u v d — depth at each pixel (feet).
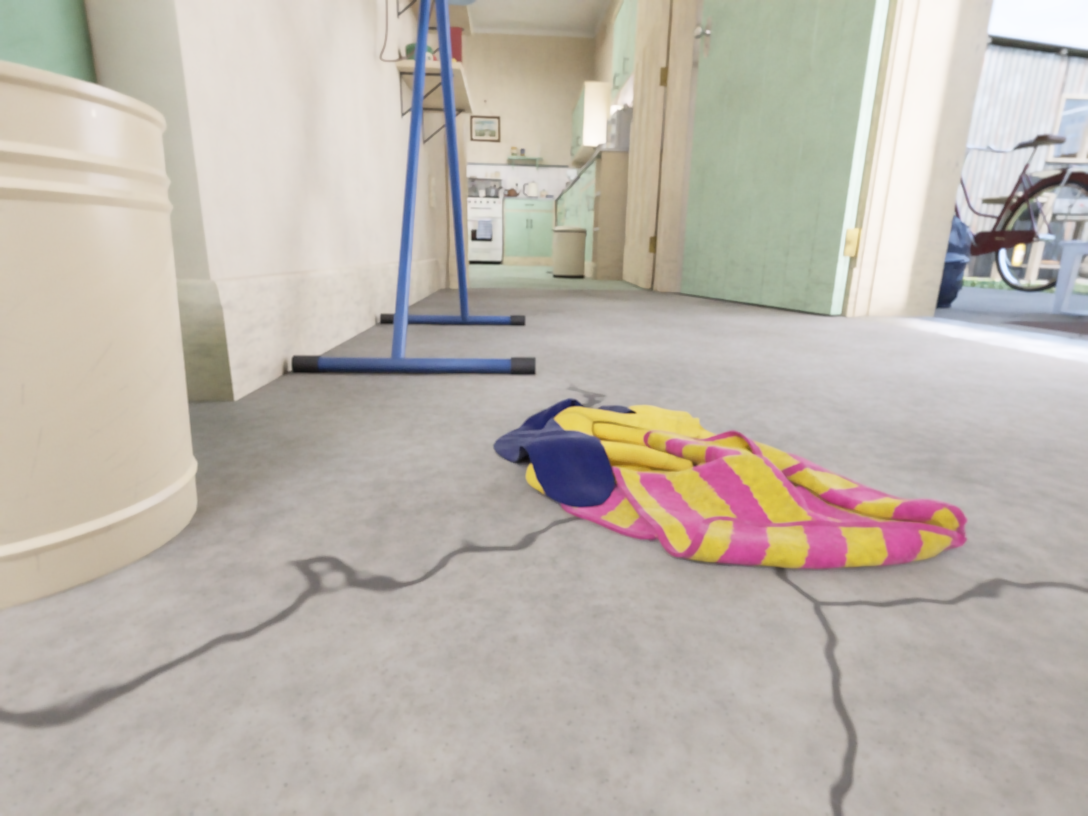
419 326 4.821
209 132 2.310
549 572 1.159
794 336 4.674
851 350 4.023
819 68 6.178
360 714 0.797
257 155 2.749
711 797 0.685
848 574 1.174
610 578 1.142
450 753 0.738
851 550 1.183
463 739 0.759
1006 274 12.110
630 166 12.478
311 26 3.487
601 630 0.984
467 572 1.153
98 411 1.056
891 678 0.885
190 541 1.252
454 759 0.729
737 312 6.560
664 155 9.444
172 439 1.243
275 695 0.827
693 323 5.422
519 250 26.075
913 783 0.709
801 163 6.511
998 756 0.750
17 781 0.688
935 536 1.214
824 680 0.878
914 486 1.636
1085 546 1.310
